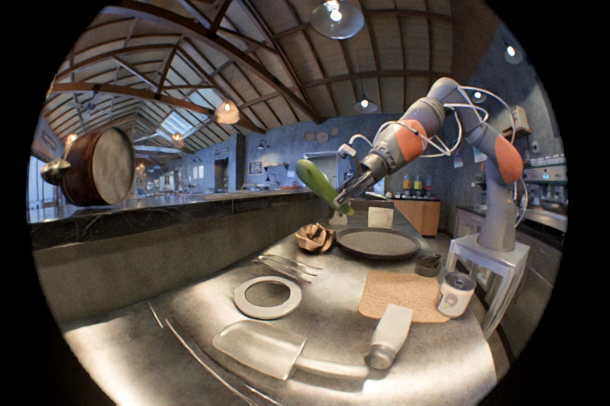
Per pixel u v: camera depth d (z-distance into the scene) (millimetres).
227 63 2792
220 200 336
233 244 451
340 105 3817
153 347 102
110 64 975
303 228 655
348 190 377
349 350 161
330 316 242
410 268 372
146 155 6456
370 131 3860
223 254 416
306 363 126
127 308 150
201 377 92
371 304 257
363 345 166
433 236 2812
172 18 608
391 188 3746
